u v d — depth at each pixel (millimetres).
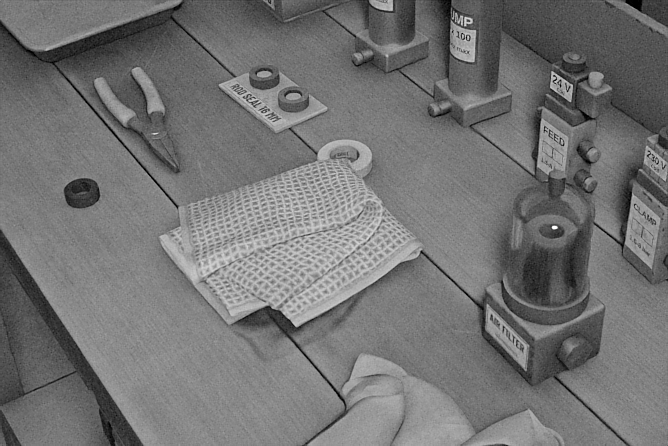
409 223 1032
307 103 1161
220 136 1139
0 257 2354
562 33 1181
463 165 1092
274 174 1091
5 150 1133
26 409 1778
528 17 1219
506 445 788
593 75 970
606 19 1118
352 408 804
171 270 996
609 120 1138
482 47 1097
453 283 973
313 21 1295
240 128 1148
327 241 972
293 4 1286
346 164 1042
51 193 1081
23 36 1233
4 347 1733
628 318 935
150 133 1128
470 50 1099
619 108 1148
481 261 992
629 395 875
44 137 1147
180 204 1063
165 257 1009
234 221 995
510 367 900
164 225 1041
